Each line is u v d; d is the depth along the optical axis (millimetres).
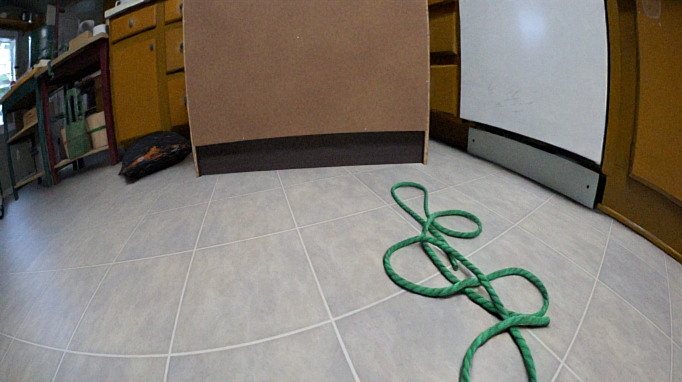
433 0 877
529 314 222
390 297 315
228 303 311
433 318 272
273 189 685
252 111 766
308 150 821
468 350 211
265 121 775
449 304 286
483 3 634
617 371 88
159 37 1172
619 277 191
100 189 800
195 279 350
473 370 197
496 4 583
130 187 789
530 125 560
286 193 655
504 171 716
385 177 722
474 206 519
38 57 724
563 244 328
